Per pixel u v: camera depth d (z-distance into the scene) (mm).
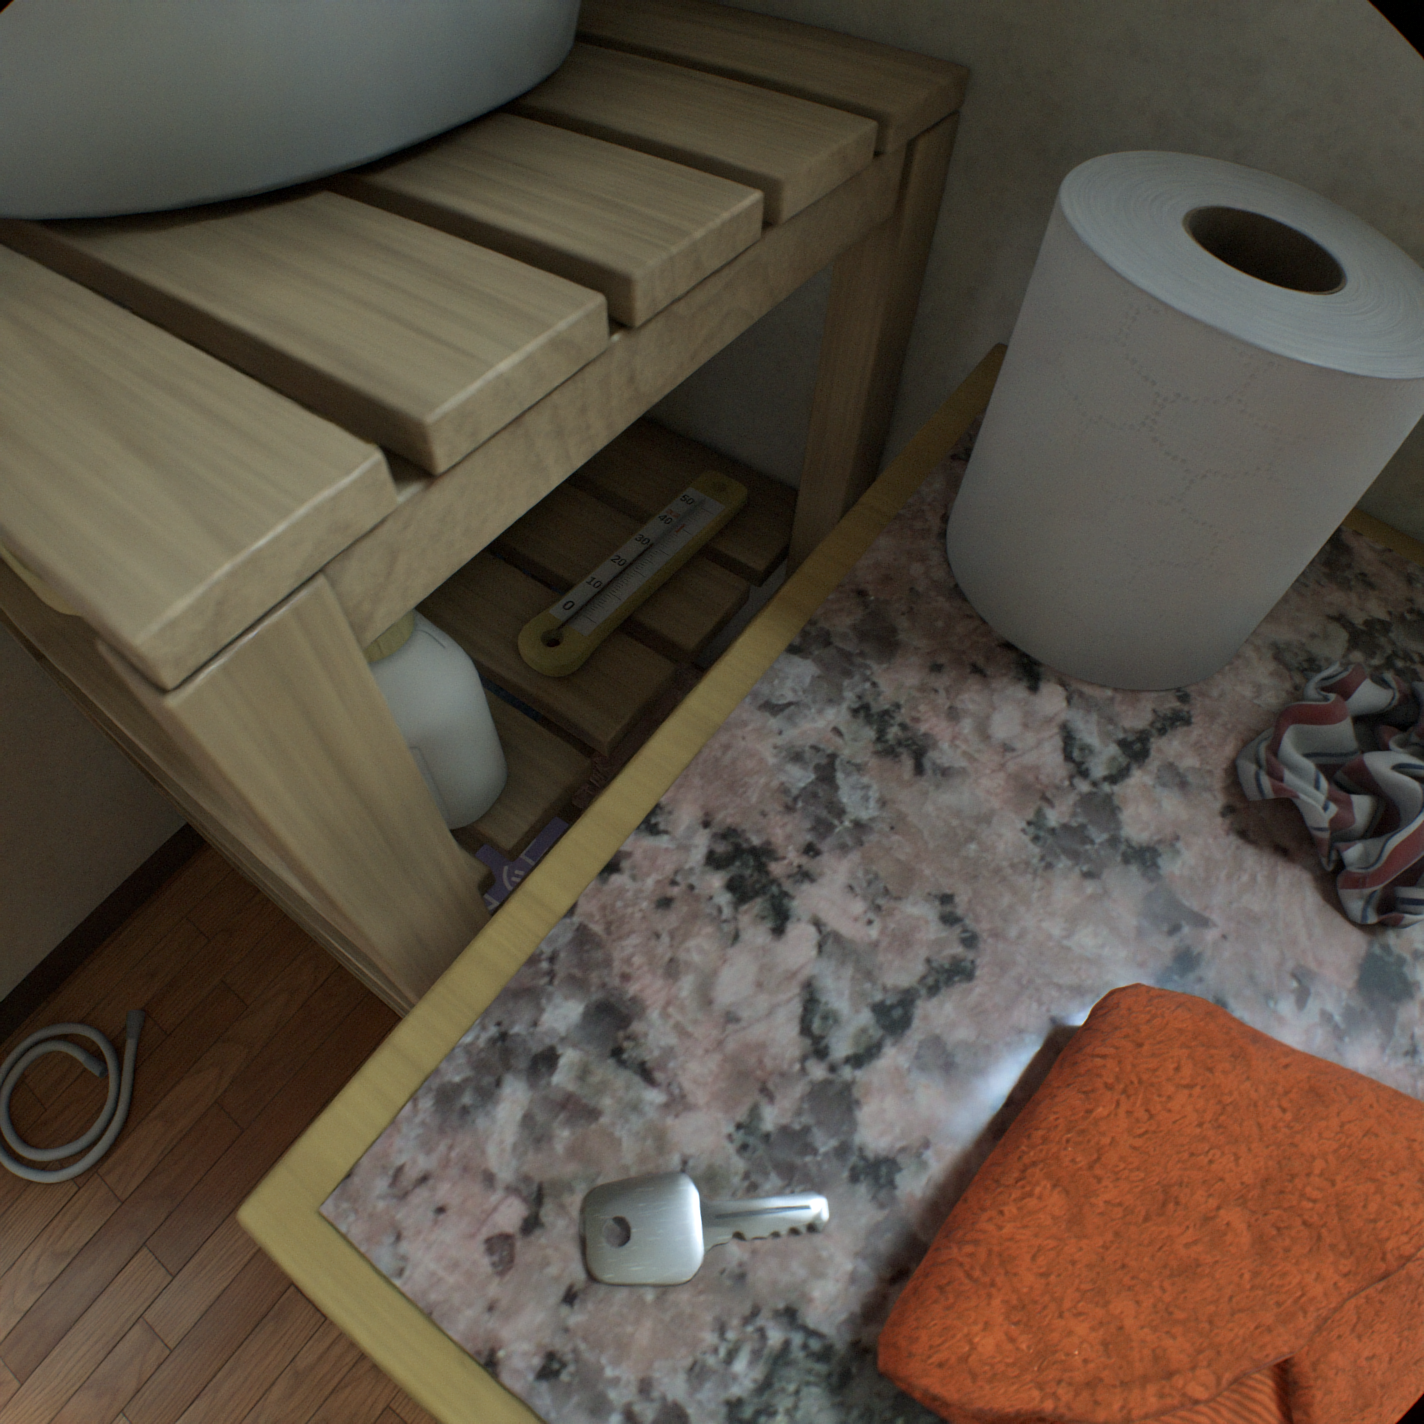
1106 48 263
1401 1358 145
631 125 248
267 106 191
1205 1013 177
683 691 648
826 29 308
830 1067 194
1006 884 220
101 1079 964
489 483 198
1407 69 205
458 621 441
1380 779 217
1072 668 255
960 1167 182
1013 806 233
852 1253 173
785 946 210
